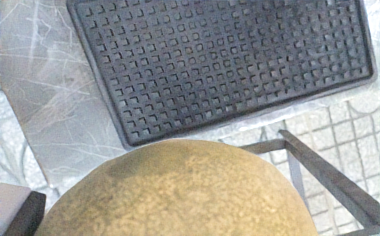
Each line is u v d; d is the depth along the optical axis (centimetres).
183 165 5.4
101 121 34.2
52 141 33.7
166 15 33.2
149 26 33.1
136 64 33.4
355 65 37.8
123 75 33.5
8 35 31.3
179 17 33.1
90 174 6.0
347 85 37.6
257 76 36.0
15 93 32.3
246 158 5.9
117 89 33.6
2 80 31.9
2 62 31.6
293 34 35.5
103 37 32.5
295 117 132.0
